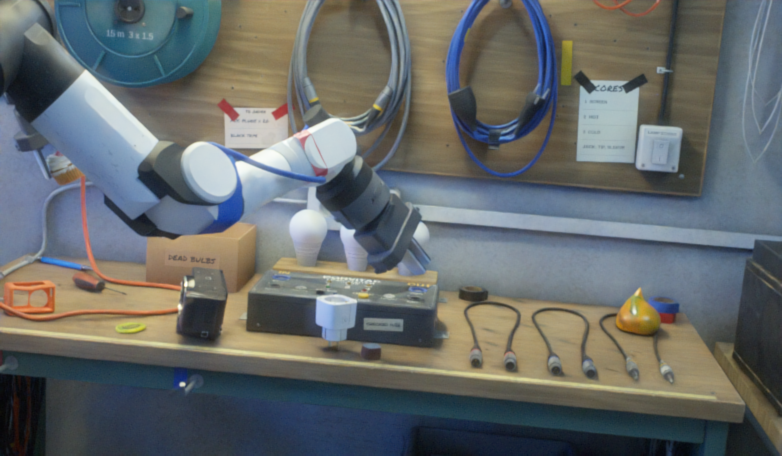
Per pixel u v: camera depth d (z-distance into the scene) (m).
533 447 2.113
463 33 1.972
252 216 2.142
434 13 2.019
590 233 2.073
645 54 2.000
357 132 2.010
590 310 2.064
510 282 2.122
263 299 1.760
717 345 2.084
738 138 2.032
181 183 1.304
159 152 1.298
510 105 2.039
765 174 2.040
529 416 1.649
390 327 1.749
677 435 1.635
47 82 1.243
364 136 2.074
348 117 2.070
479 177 2.070
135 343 1.666
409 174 2.099
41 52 1.242
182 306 1.702
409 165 2.077
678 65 1.999
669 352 1.827
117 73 1.955
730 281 2.084
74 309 1.821
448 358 1.706
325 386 1.669
